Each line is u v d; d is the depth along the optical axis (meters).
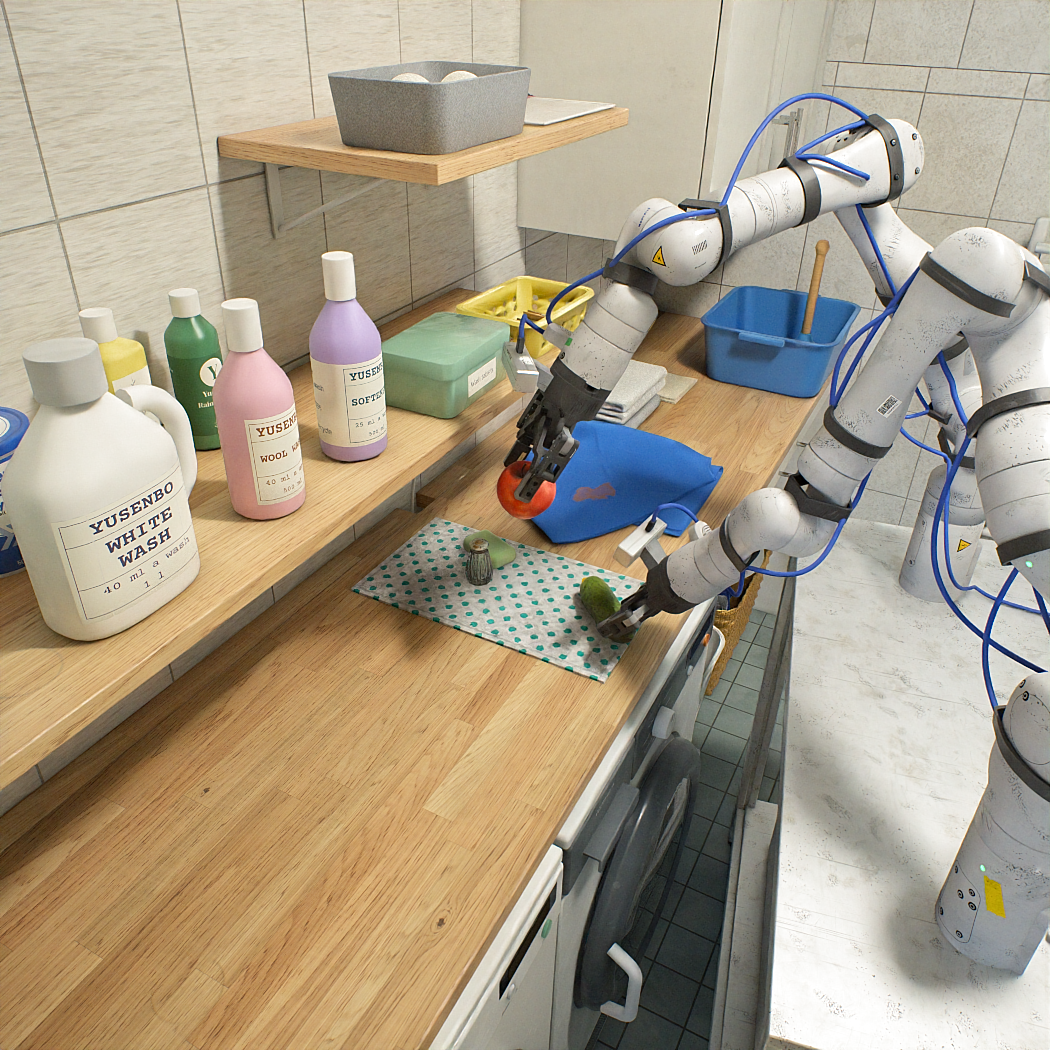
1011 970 0.865
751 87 1.578
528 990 1.068
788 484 1.000
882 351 0.893
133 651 0.722
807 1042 0.803
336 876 0.936
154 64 0.916
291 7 1.058
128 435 0.699
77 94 0.851
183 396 0.981
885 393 0.892
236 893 0.917
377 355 0.957
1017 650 1.278
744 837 1.893
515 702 1.163
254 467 0.857
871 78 2.019
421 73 1.084
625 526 1.528
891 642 1.288
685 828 1.616
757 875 1.814
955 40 1.914
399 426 1.084
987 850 0.819
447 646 1.256
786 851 0.978
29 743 0.636
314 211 1.088
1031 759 0.750
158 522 0.736
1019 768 0.762
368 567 1.418
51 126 0.837
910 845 0.988
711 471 1.661
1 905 0.900
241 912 0.899
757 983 1.620
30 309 0.867
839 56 2.029
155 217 0.967
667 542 1.496
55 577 0.690
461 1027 0.860
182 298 0.934
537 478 1.031
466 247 1.555
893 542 1.516
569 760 1.079
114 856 0.952
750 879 1.806
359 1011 0.816
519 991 1.031
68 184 0.867
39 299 0.872
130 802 1.013
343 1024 0.805
